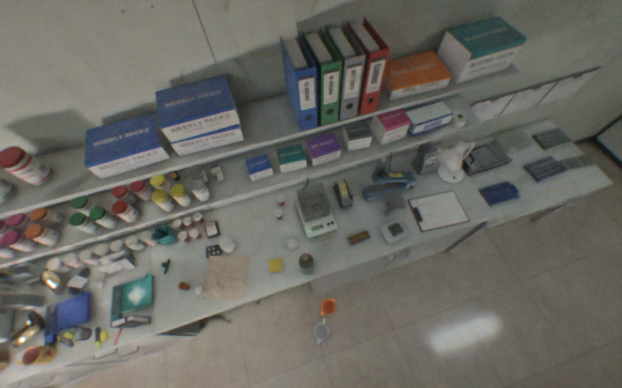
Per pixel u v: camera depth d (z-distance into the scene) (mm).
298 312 2300
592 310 2236
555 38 1450
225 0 831
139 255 1648
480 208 1724
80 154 1062
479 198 1757
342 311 2293
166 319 1473
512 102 1847
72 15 748
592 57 1709
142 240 1694
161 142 997
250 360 2146
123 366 2154
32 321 1436
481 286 2352
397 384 2042
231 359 2153
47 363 1382
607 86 2105
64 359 1398
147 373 2126
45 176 992
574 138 2865
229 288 1538
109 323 1473
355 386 2044
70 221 1167
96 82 913
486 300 2298
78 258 1570
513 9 1202
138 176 1004
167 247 1667
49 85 876
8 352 1420
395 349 2150
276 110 1141
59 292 1540
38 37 765
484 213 1707
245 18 891
